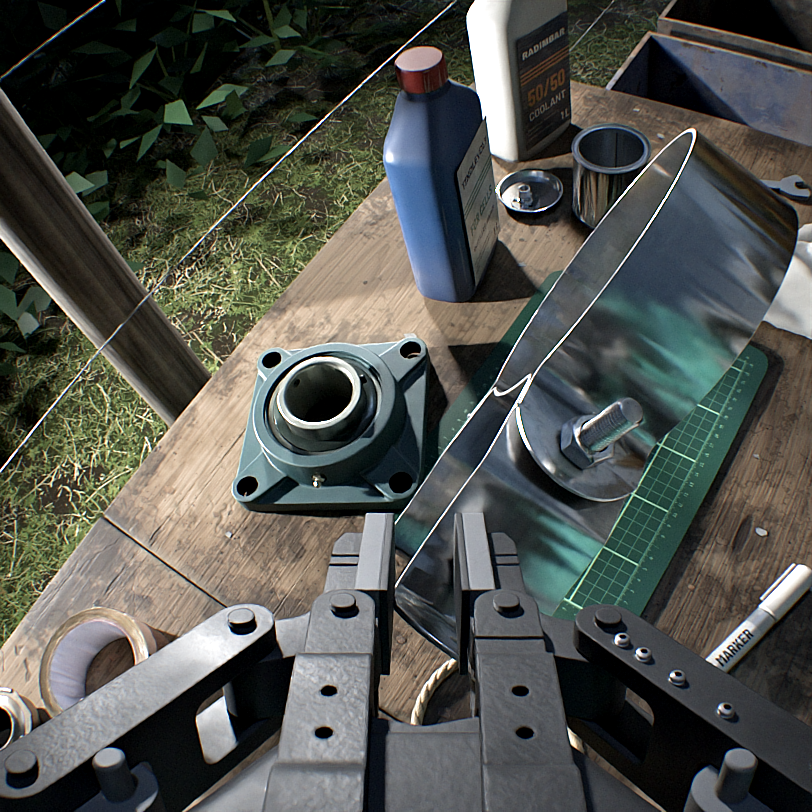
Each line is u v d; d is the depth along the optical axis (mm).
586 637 122
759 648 464
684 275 177
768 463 536
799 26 1540
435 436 602
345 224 764
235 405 661
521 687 103
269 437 581
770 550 499
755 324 178
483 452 267
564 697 127
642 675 111
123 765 93
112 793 92
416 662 508
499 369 625
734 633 462
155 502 621
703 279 177
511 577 150
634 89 1319
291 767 85
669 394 186
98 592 583
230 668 117
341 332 684
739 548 506
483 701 100
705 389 183
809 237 606
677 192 178
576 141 658
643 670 112
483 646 120
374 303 696
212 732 124
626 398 168
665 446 558
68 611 578
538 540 185
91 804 92
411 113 522
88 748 94
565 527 184
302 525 584
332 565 157
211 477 624
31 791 85
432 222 582
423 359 625
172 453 646
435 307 679
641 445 196
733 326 178
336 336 682
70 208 610
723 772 91
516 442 188
